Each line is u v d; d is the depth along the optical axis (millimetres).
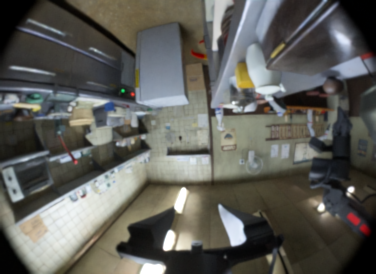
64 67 408
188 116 2138
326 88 171
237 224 92
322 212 730
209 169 2230
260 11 67
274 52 78
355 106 871
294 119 1765
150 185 2436
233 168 2147
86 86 628
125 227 1194
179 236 1104
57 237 428
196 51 1436
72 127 894
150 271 607
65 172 764
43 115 507
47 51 246
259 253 61
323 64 56
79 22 367
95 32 558
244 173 2124
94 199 1071
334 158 142
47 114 499
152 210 1609
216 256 59
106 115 1077
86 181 858
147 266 638
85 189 859
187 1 556
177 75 906
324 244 353
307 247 466
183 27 912
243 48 156
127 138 1597
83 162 1017
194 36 1083
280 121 1839
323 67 61
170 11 663
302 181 1599
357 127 890
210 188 2156
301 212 953
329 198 123
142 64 916
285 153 1903
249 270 540
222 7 244
